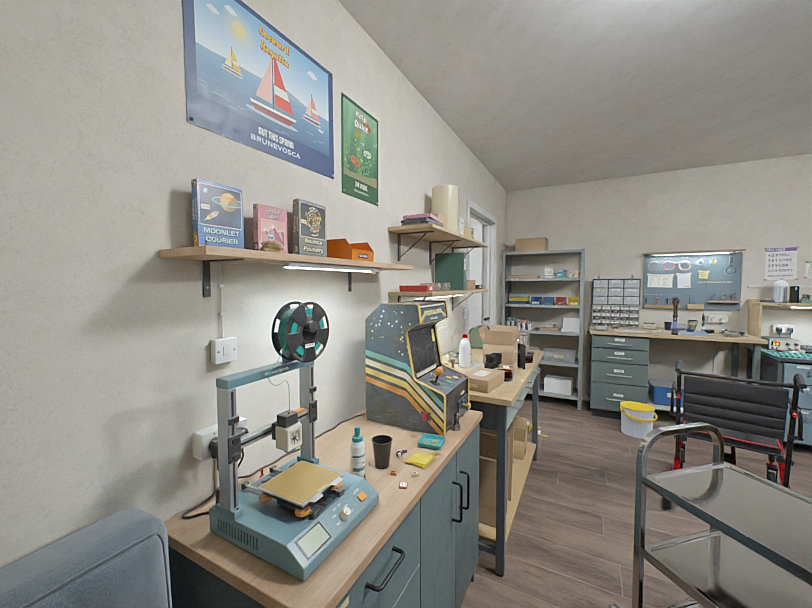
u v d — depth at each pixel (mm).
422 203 2203
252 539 748
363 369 1656
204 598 773
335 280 1458
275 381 1187
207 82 953
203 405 964
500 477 1622
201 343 956
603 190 3933
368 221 1667
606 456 2785
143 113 820
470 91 2119
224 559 742
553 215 4189
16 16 637
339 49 1449
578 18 1538
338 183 1462
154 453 857
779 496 1127
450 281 2290
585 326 4080
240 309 1061
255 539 743
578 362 3884
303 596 654
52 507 694
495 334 2230
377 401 1460
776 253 3292
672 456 2783
